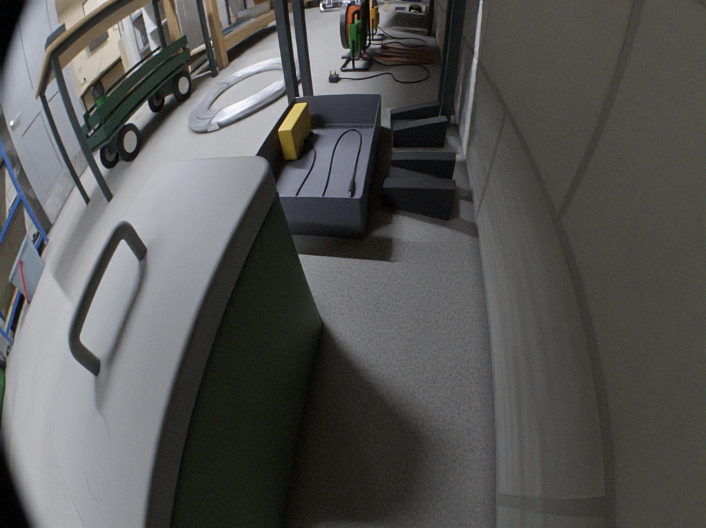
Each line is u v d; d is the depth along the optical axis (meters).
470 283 0.454
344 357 0.376
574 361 0.174
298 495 0.263
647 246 0.100
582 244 0.177
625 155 0.118
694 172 0.055
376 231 0.512
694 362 0.051
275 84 0.911
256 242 0.195
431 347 0.389
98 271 0.090
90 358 0.076
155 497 0.064
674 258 0.075
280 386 0.250
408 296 0.437
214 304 0.140
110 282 0.125
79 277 0.382
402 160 0.563
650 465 0.064
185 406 0.106
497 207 0.407
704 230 0.050
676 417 0.055
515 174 0.333
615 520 0.076
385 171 0.618
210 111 0.839
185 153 0.720
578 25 0.147
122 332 0.105
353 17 0.877
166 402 0.092
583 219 0.176
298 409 0.305
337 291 0.437
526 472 0.213
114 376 0.087
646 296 0.098
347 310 0.419
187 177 0.199
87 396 0.068
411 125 0.641
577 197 0.185
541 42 0.224
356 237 0.495
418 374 0.366
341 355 0.378
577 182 0.187
